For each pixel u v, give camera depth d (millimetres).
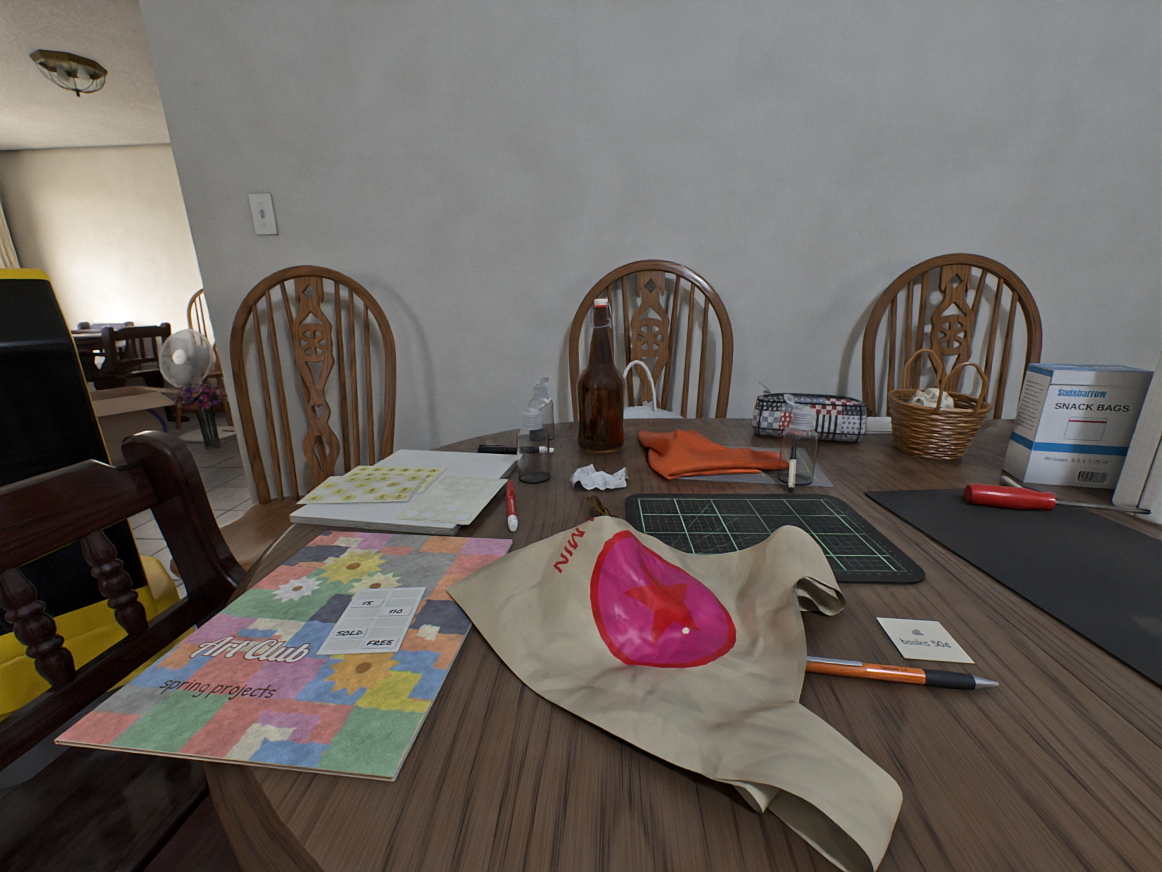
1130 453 640
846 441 938
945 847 262
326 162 1442
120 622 697
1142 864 252
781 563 446
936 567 520
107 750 641
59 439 1027
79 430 1047
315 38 1352
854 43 1269
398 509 655
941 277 1337
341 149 1429
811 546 473
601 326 847
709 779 300
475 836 271
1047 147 1306
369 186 1452
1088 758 309
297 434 1702
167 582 1283
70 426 1036
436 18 1318
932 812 279
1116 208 1335
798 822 274
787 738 291
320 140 1426
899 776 300
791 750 281
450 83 1360
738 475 777
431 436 1669
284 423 1448
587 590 425
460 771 307
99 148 4005
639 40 1300
